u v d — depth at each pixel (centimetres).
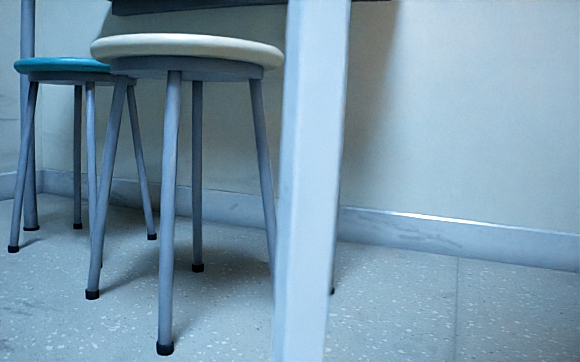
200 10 136.9
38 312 72.7
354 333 72.6
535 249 107.9
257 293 87.7
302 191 23.6
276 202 133.9
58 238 115.1
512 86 106.4
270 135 133.2
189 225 136.5
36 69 90.1
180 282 91.0
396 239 121.6
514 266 108.9
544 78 103.3
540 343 69.2
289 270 24.2
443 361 64.0
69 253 104.0
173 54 60.6
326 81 23.0
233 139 138.1
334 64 23.0
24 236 114.7
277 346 26.2
